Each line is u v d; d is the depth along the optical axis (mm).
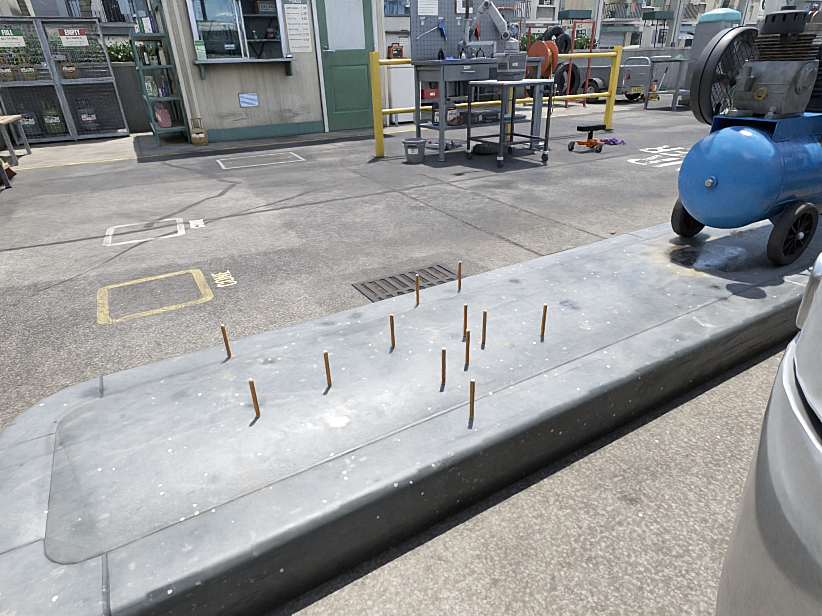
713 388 1380
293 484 916
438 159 4771
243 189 3858
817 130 1697
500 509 1032
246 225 2967
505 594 868
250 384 1054
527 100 5553
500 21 4125
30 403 1421
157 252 2575
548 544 954
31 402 1425
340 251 2498
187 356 1342
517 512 1024
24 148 6484
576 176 3893
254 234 2801
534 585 881
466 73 4417
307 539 842
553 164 4362
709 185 1699
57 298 2085
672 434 1219
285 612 852
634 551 935
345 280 2159
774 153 1581
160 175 4493
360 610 851
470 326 1438
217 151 5706
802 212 1665
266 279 2198
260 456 984
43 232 2973
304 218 3064
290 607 859
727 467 1116
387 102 7267
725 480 1083
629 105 9262
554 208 3085
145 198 3690
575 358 1269
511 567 914
